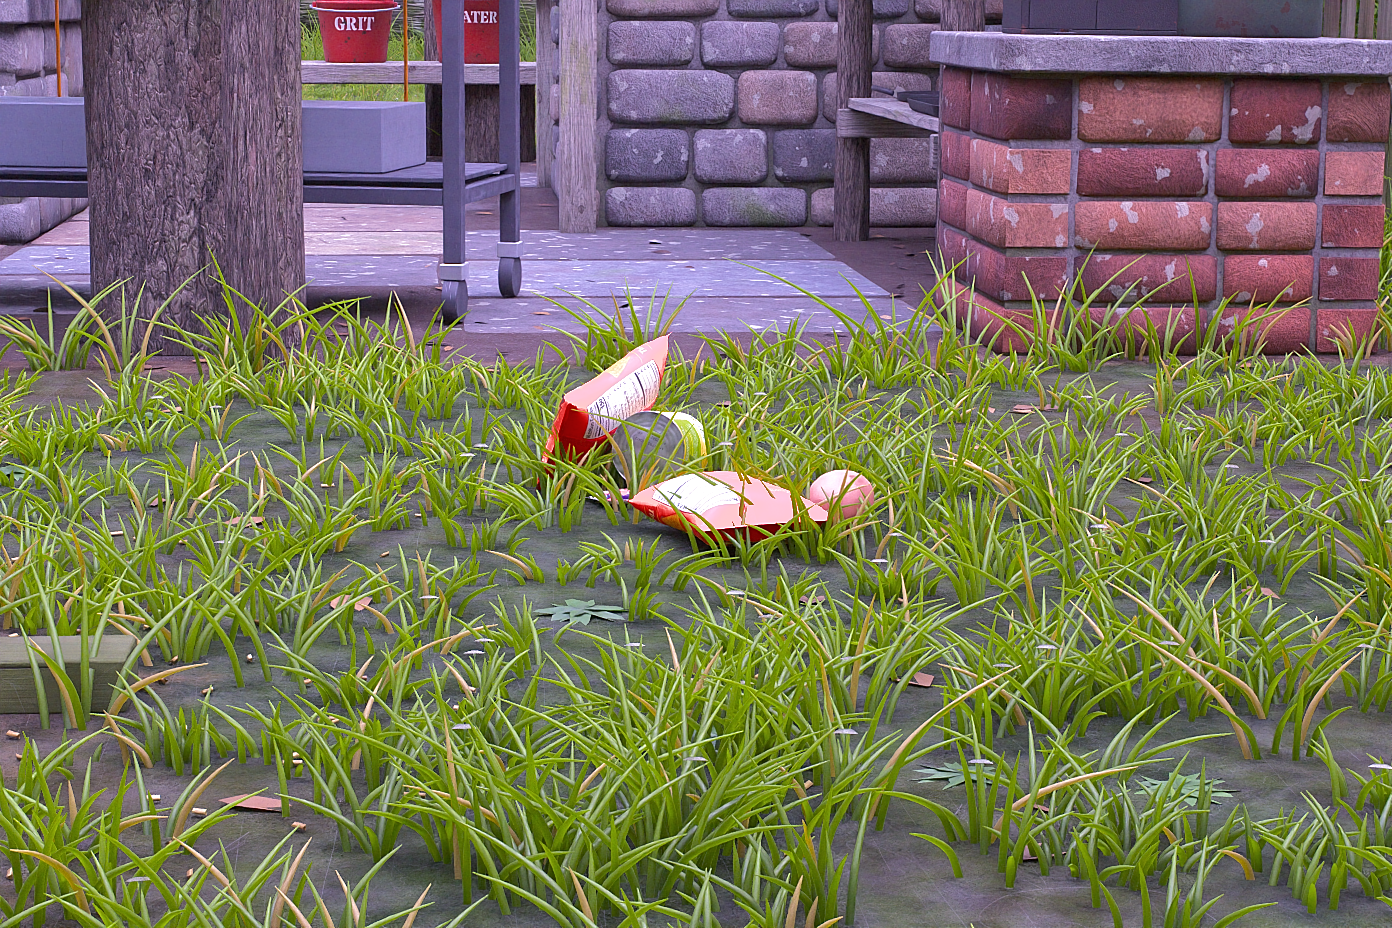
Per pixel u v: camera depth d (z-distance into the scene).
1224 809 1.546
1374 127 3.528
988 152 3.590
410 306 4.019
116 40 3.386
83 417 2.947
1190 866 1.433
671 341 3.637
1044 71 3.447
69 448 2.738
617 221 5.451
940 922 1.352
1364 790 1.540
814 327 3.800
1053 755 1.585
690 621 2.009
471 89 7.553
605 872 1.346
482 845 1.354
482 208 5.915
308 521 2.268
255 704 1.761
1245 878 1.425
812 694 1.565
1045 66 3.444
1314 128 3.514
